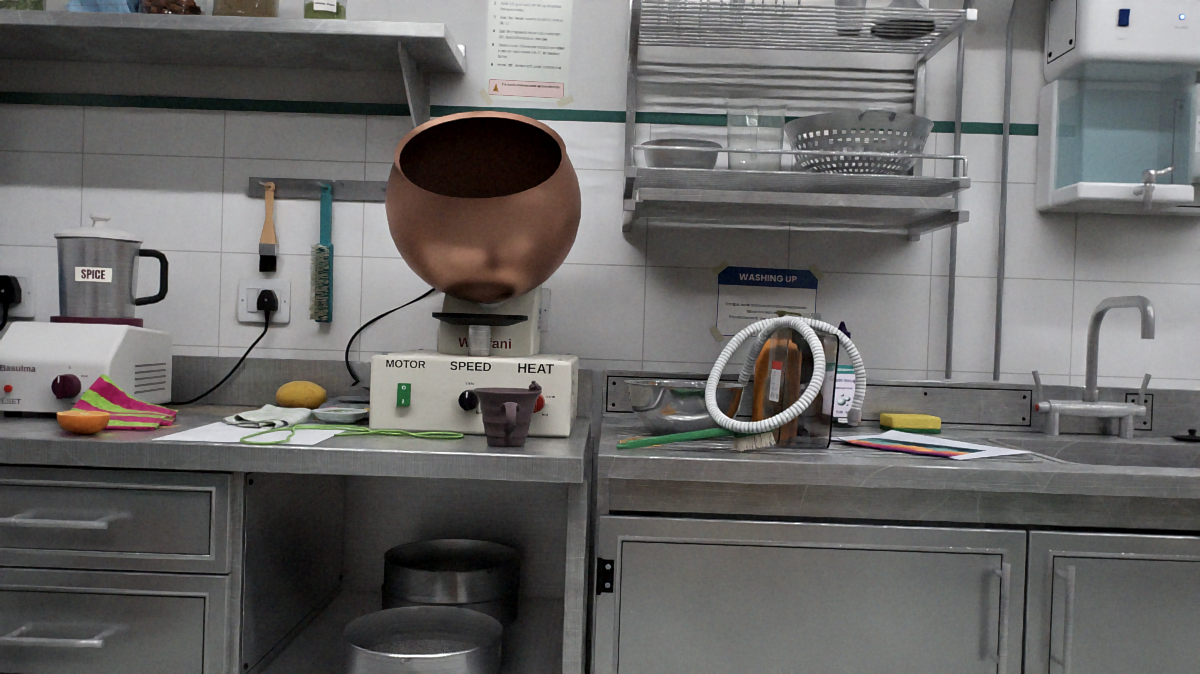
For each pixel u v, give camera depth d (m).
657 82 2.054
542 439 1.612
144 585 1.445
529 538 2.034
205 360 2.030
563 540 2.034
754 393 1.735
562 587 2.035
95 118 2.061
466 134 1.823
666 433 1.693
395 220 1.648
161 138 2.060
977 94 2.048
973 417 2.019
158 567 1.444
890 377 2.052
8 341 1.698
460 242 1.591
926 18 1.792
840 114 1.752
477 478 1.422
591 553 2.064
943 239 2.047
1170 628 1.460
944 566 1.462
